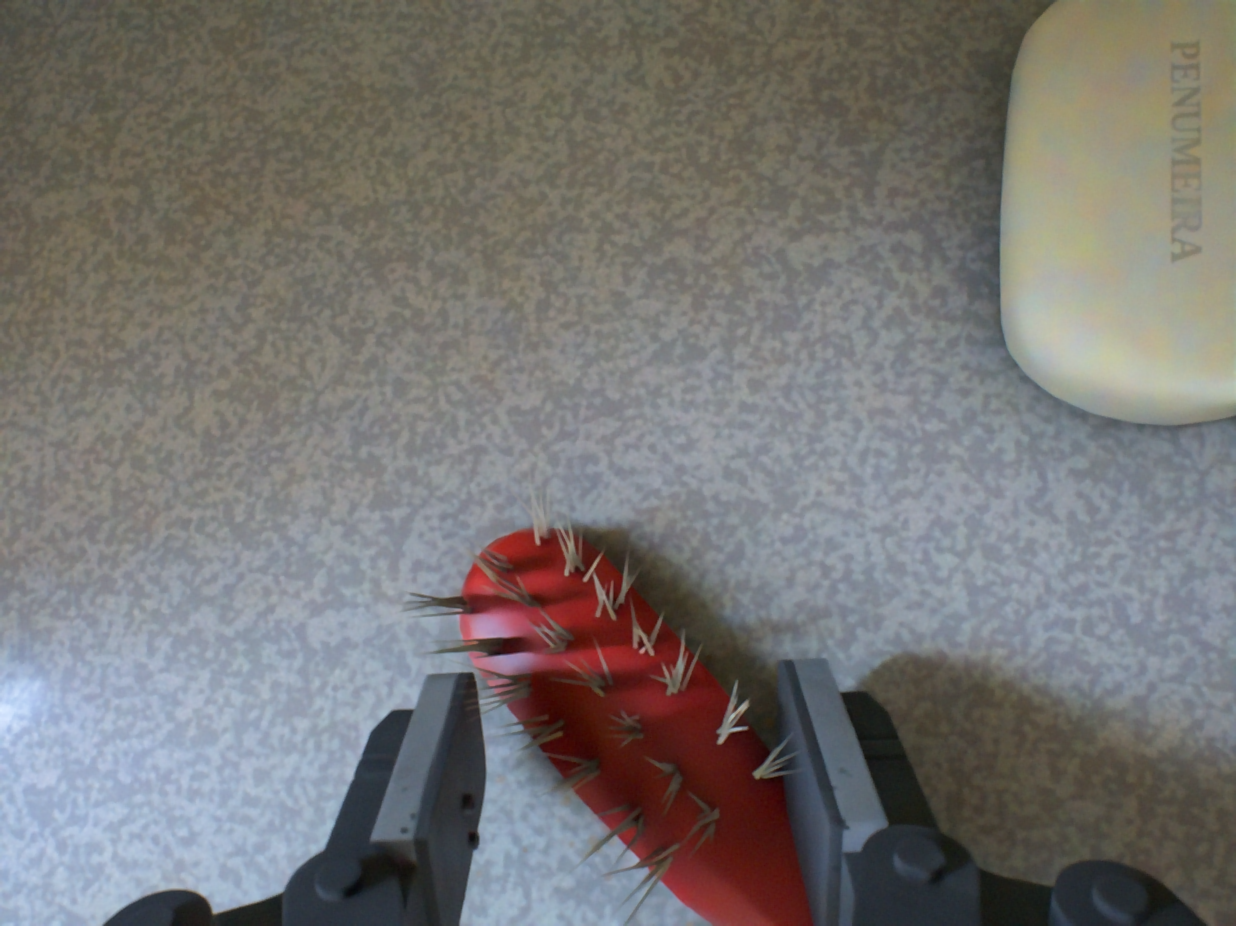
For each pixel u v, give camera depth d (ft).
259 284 0.604
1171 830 0.470
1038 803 0.481
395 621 0.543
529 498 0.550
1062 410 0.524
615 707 0.477
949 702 0.497
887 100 0.580
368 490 0.563
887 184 0.568
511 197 0.596
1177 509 0.505
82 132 0.648
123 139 0.642
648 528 0.537
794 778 0.429
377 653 0.540
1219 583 0.494
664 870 0.452
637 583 0.531
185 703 0.547
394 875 0.332
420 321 0.584
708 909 0.454
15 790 0.547
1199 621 0.491
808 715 0.410
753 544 0.528
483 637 0.504
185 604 0.560
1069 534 0.509
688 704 0.474
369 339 0.585
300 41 0.643
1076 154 0.481
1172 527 0.503
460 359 0.575
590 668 0.450
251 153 0.627
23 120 0.657
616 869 0.498
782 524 0.529
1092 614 0.498
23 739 0.554
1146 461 0.513
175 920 0.315
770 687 0.510
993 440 0.525
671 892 0.492
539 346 0.571
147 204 0.628
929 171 0.566
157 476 0.582
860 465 0.531
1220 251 0.451
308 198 0.614
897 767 0.394
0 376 0.612
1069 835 0.475
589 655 0.487
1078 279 0.466
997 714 0.493
